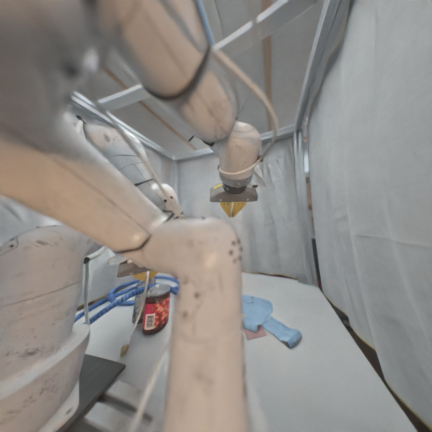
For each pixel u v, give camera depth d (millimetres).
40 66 74
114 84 910
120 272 366
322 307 531
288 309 512
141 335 435
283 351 367
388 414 292
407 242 234
